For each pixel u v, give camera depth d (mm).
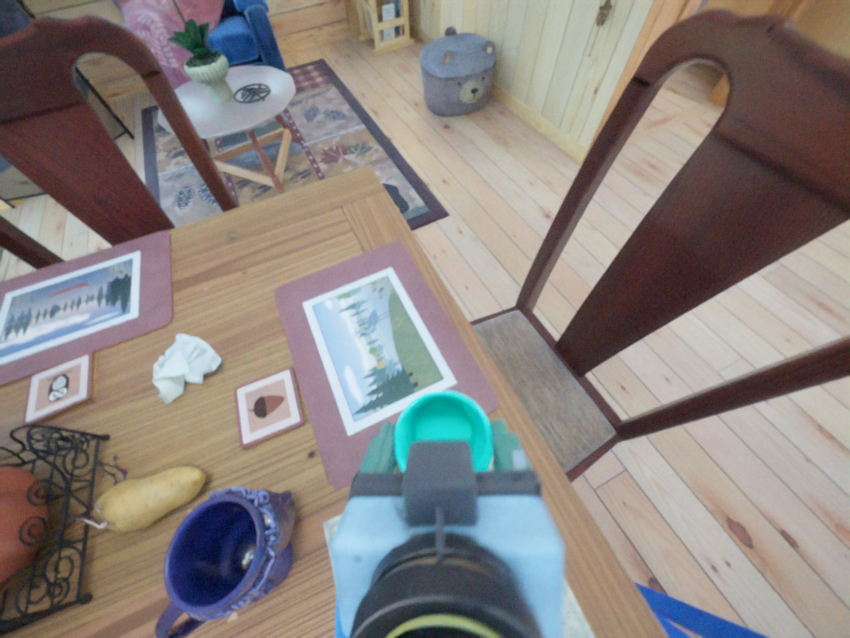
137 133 2262
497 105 2163
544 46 1718
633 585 305
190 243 578
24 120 498
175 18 1947
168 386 409
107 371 456
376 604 101
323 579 321
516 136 1972
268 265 540
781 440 1037
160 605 319
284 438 394
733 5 1909
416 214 1658
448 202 1705
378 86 2397
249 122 1433
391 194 1750
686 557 902
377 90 2367
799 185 326
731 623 394
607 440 656
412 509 132
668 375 1166
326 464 371
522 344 754
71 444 360
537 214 1620
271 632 304
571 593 301
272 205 617
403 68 2521
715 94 1996
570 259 1462
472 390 404
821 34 1644
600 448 653
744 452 1026
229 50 2027
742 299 1305
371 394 410
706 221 398
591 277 1405
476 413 254
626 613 295
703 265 414
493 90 2196
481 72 1925
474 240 1557
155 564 336
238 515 309
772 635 814
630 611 296
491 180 1775
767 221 352
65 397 430
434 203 1691
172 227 679
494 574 111
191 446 396
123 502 322
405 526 134
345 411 401
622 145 472
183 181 1925
